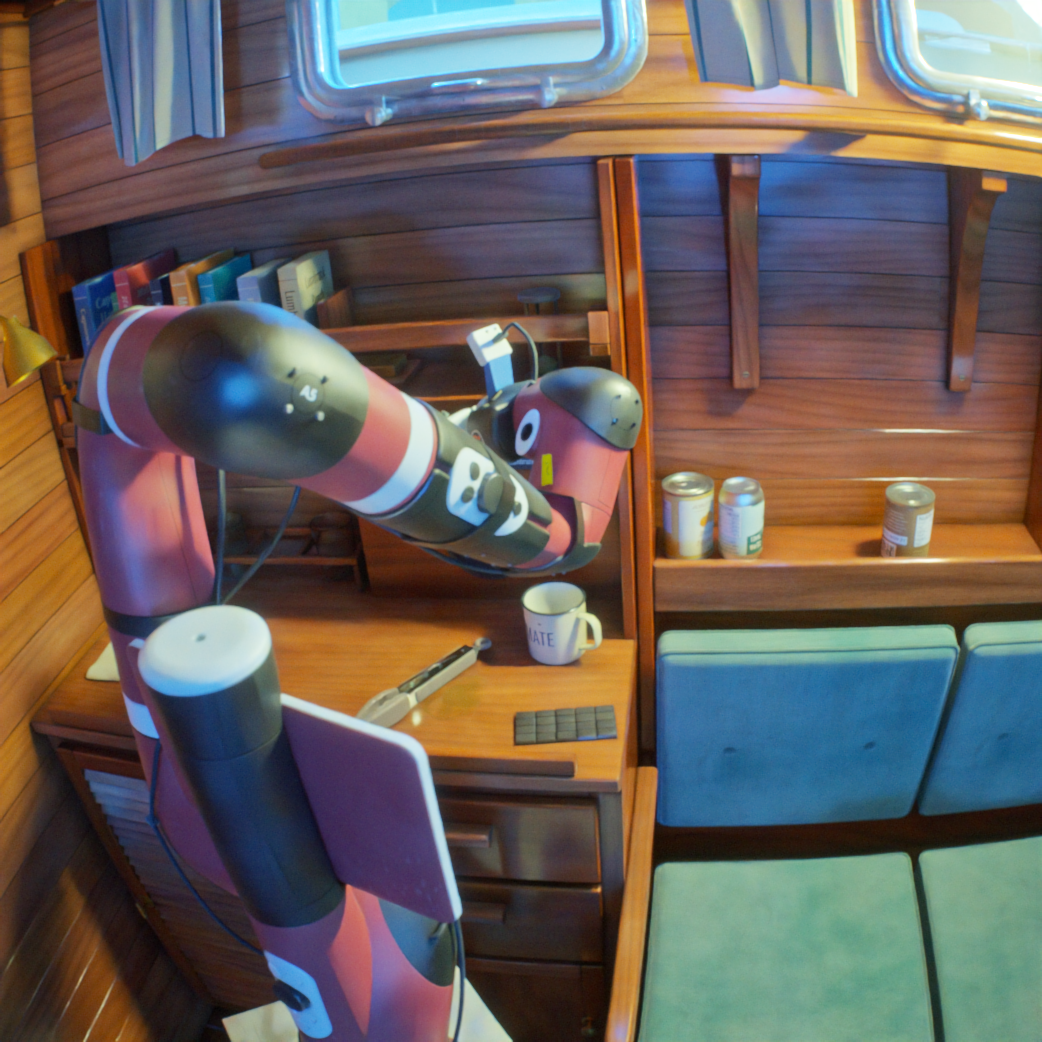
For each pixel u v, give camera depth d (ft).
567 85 3.389
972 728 4.213
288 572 5.142
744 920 4.335
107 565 2.083
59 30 3.446
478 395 3.847
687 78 3.320
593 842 3.634
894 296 4.109
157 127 3.311
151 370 1.709
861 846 5.009
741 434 4.572
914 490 4.203
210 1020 5.255
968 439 4.373
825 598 4.148
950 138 3.065
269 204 4.346
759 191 3.991
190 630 1.630
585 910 3.864
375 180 4.227
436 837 1.659
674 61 3.293
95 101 3.631
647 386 3.946
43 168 3.822
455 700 3.969
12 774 3.730
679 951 4.205
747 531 4.334
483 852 3.760
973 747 4.288
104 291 4.235
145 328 1.809
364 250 4.407
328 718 1.642
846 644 4.074
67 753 3.984
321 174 3.717
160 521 2.110
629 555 4.074
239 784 1.611
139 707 2.214
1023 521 4.504
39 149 3.773
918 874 4.502
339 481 1.905
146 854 4.293
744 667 4.149
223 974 4.801
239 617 1.662
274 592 4.947
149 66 3.205
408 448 1.988
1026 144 2.992
